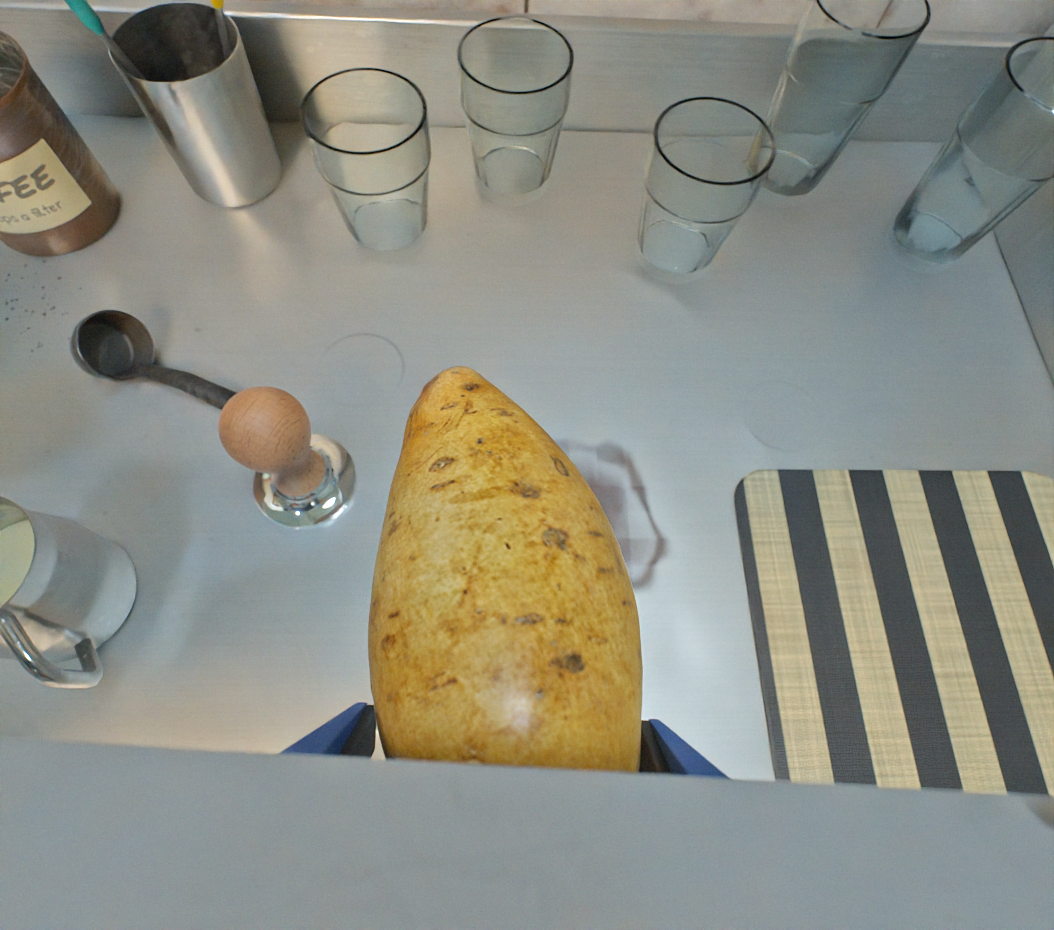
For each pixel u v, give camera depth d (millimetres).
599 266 451
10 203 387
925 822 51
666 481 387
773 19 444
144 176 464
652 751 112
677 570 366
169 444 382
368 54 448
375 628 113
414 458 129
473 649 101
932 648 352
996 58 456
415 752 99
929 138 518
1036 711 342
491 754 96
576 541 117
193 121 387
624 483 386
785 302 446
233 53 376
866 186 495
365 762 54
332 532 365
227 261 437
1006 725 338
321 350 413
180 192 460
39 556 276
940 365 431
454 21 429
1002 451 407
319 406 397
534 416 401
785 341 433
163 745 317
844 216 482
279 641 340
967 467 401
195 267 434
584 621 109
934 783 325
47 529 289
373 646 112
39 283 423
